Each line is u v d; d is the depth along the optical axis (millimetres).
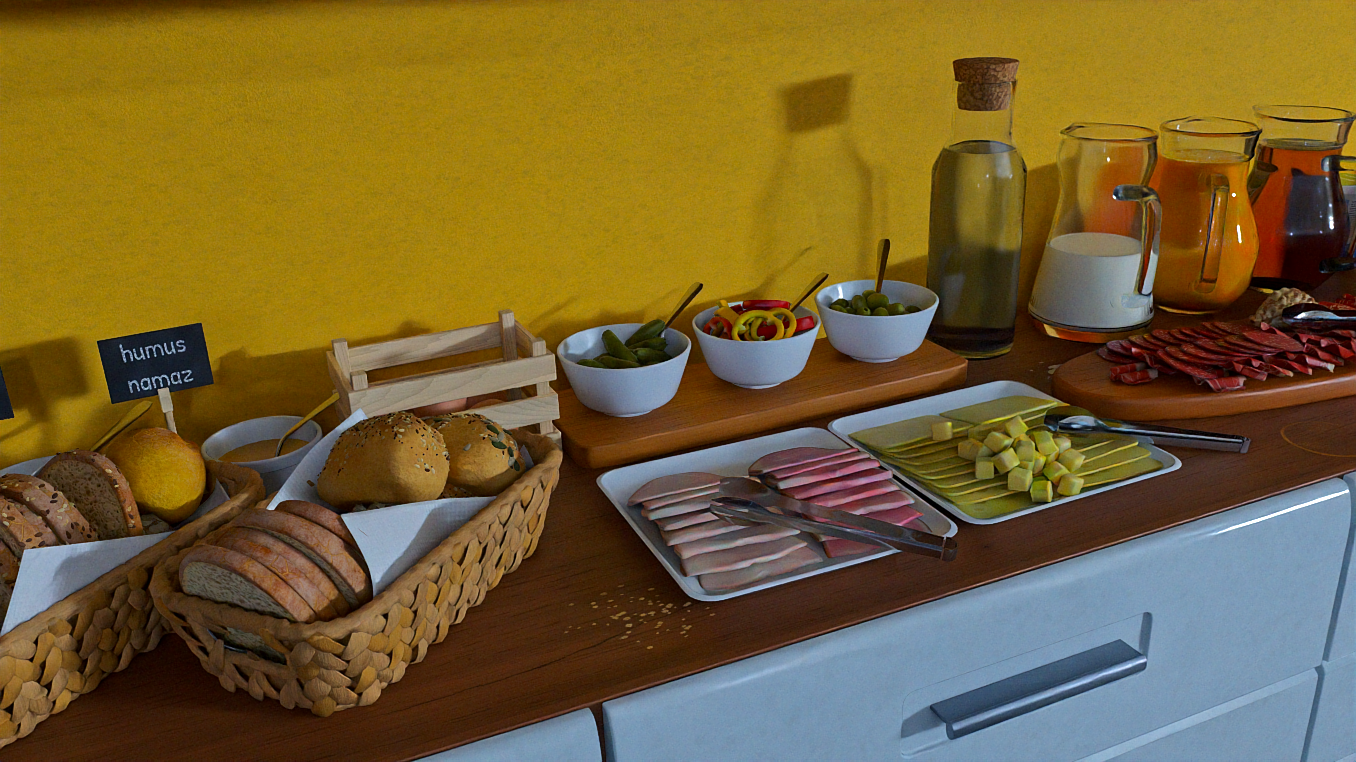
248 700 653
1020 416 931
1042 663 766
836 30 1088
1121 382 982
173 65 867
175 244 910
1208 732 867
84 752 616
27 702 618
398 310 1003
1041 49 1193
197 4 860
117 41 847
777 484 818
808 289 1044
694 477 866
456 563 680
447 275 1010
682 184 1075
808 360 1064
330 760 602
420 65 941
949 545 752
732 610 719
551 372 908
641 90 1027
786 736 683
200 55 872
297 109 914
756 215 1119
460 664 677
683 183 1075
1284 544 828
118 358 845
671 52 1027
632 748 638
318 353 986
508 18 958
